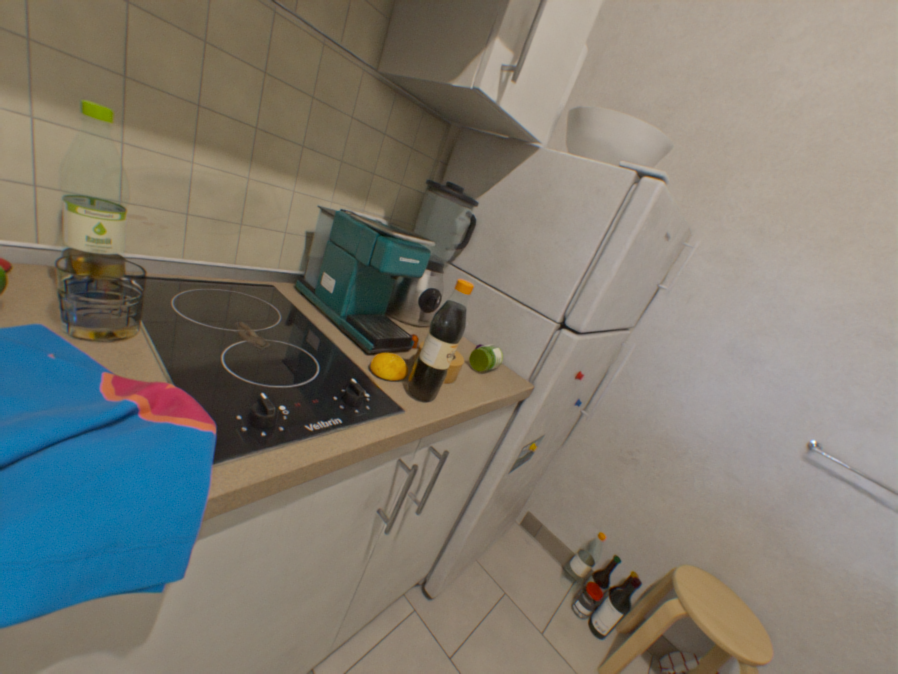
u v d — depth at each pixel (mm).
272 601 587
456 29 691
